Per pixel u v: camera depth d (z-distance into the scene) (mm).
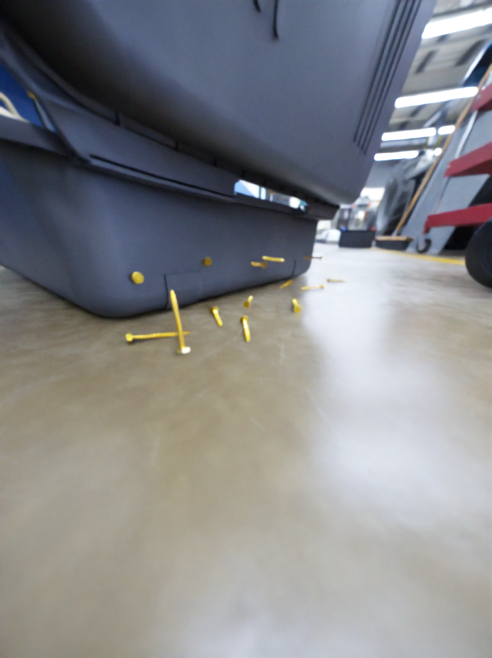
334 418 137
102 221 207
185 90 156
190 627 69
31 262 274
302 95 240
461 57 8401
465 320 318
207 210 288
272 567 79
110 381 162
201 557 80
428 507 98
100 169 184
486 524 96
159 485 99
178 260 275
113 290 231
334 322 293
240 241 353
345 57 271
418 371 192
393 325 291
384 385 171
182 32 146
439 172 2032
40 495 98
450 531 92
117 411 137
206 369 179
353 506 95
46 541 86
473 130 1829
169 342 220
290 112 235
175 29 144
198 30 152
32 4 118
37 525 90
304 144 273
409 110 11050
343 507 95
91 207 200
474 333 275
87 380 163
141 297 253
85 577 78
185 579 76
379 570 80
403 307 369
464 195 1724
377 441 124
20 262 306
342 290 475
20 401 145
